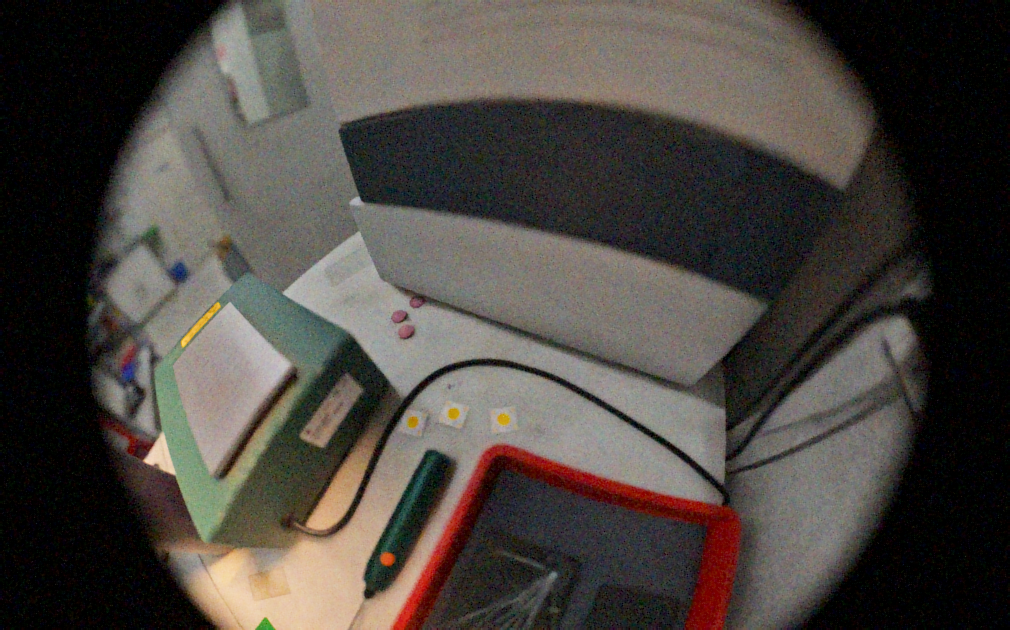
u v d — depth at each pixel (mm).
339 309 313
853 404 80
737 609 82
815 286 143
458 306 281
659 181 111
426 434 206
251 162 635
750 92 59
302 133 782
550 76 95
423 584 104
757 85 55
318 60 649
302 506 136
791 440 129
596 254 162
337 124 915
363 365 186
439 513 162
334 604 101
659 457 183
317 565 120
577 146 118
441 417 215
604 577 120
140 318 1336
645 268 151
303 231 994
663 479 170
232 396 114
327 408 156
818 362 73
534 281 205
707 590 93
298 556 121
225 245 1973
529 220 166
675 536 132
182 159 1546
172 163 1427
